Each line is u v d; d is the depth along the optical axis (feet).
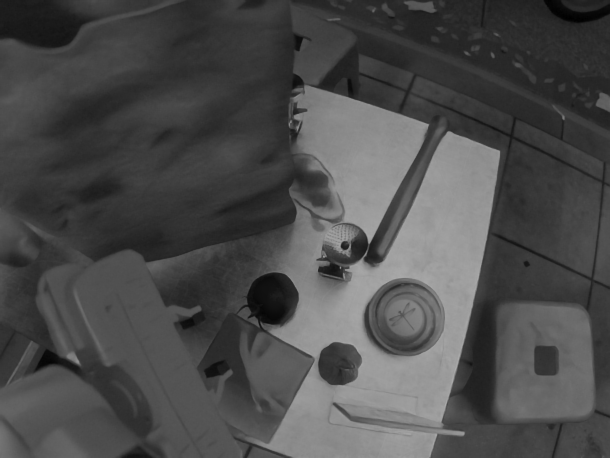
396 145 1.854
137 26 0.573
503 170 3.983
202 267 1.601
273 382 1.311
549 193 3.905
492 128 4.171
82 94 0.666
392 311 1.551
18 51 0.542
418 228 1.711
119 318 0.826
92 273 0.798
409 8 5.316
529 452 2.992
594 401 2.148
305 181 1.759
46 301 0.711
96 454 0.521
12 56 0.548
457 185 1.798
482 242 1.704
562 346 2.274
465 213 1.749
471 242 1.701
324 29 3.089
